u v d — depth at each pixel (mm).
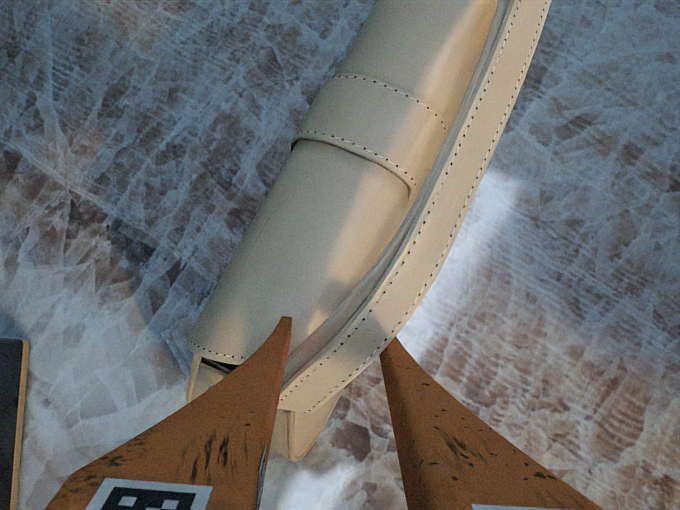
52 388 349
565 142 365
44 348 353
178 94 378
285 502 334
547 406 339
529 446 335
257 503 111
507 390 341
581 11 379
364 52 233
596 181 360
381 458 337
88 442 343
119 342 352
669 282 348
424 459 111
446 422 127
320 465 337
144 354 350
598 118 367
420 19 227
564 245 354
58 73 383
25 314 357
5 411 320
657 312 346
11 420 326
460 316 349
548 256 353
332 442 339
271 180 366
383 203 218
